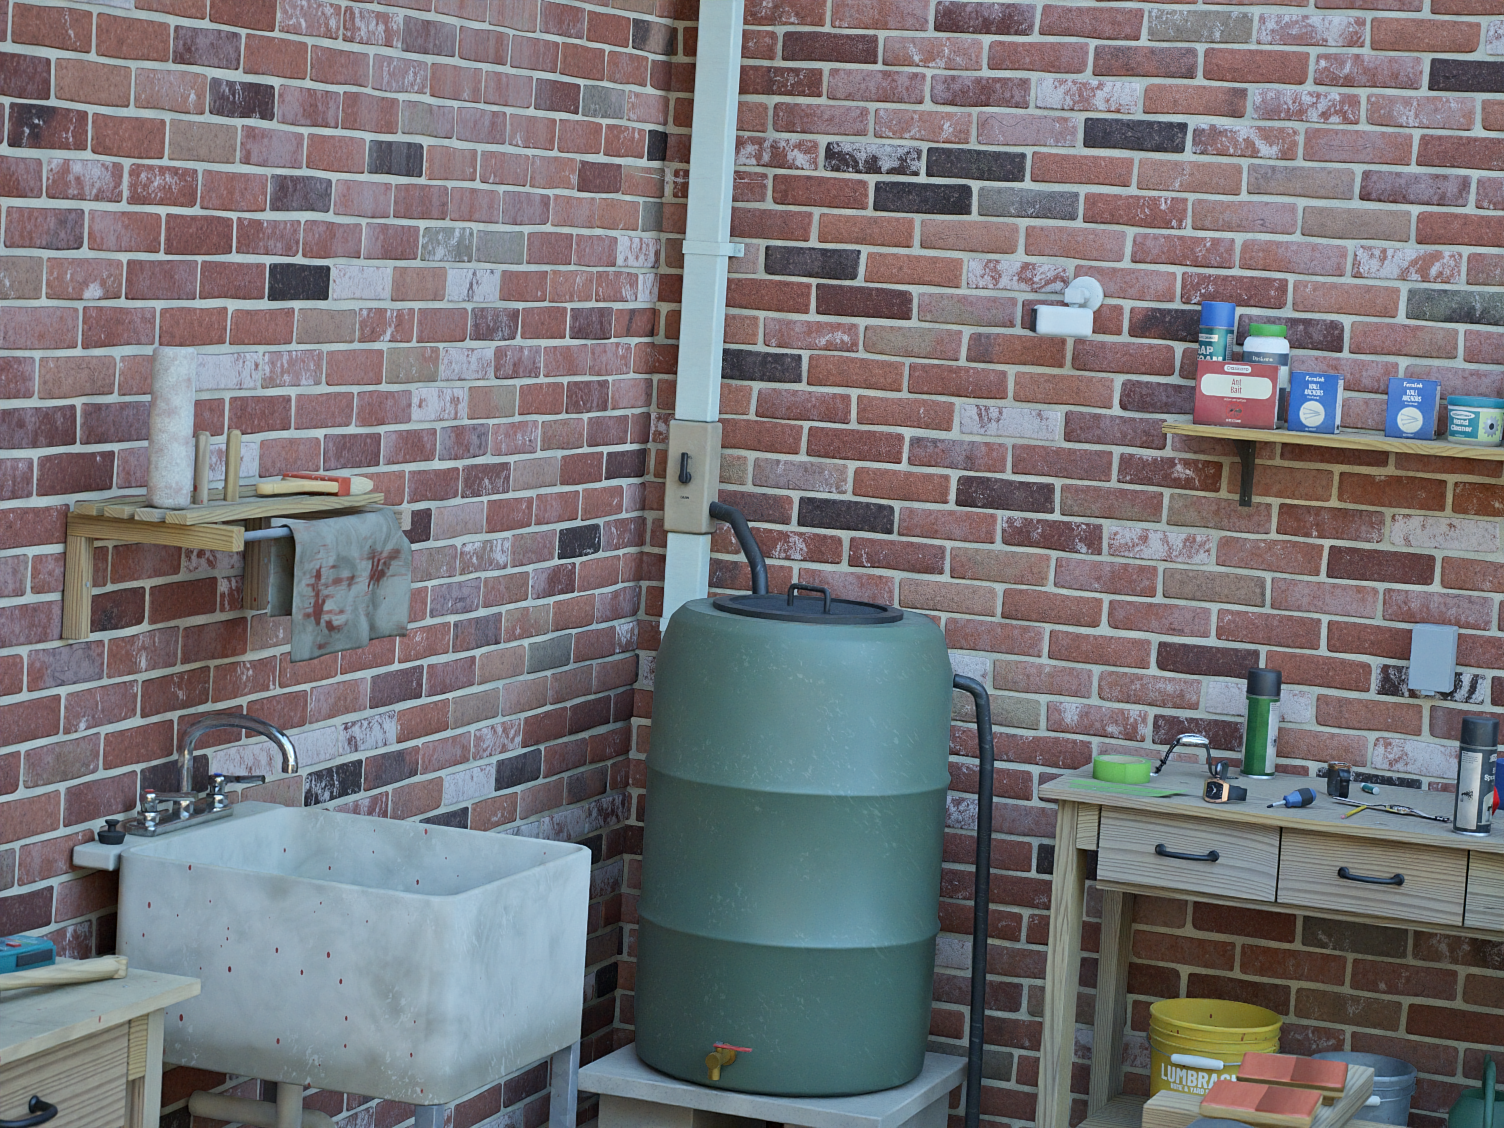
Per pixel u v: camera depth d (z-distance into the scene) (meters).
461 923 4.900
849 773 6.255
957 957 6.816
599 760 6.890
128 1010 3.991
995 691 6.756
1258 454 6.531
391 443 5.922
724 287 6.859
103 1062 4.008
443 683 6.197
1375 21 6.396
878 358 6.797
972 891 6.796
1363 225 6.430
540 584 6.549
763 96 6.848
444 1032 4.895
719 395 6.888
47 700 4.992
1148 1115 4.335
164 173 5.156
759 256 6.873
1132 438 6.618
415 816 6.153
